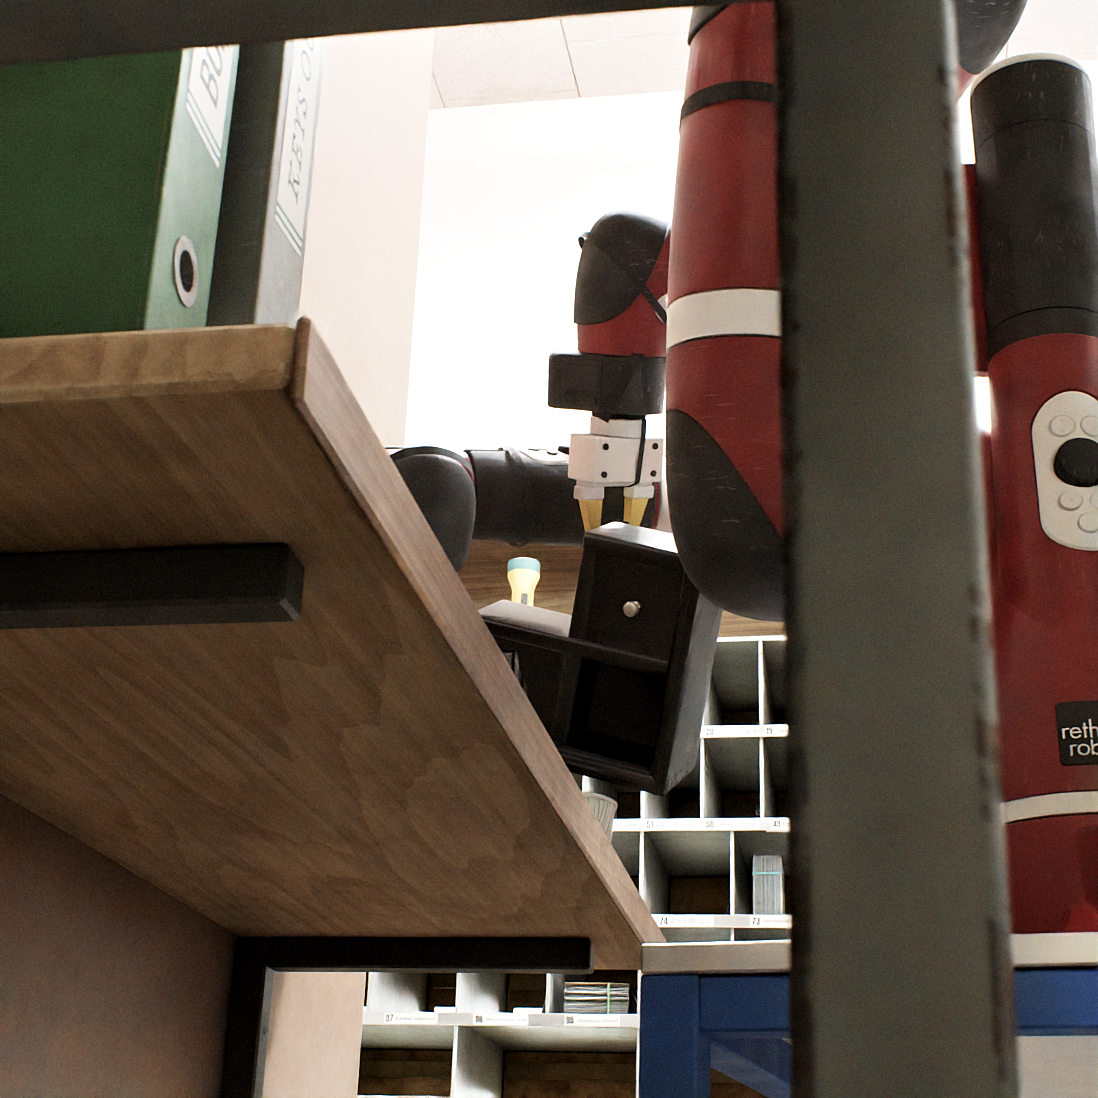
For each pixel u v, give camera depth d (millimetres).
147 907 1341
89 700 929
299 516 700
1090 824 988
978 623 246
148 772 1053
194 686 901
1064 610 1052
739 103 1213
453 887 1312
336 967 1497
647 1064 932
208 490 681
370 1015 3008
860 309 266
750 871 3353
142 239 662
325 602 786
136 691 912
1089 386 1117
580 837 1143
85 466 665
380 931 1478
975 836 234
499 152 3971
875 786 239
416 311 3852
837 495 255
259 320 742
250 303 742
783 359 268
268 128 775
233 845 1215
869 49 283
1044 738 1017
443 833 1163
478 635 859
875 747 241
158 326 661
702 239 1210
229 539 724
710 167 1216
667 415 1225
